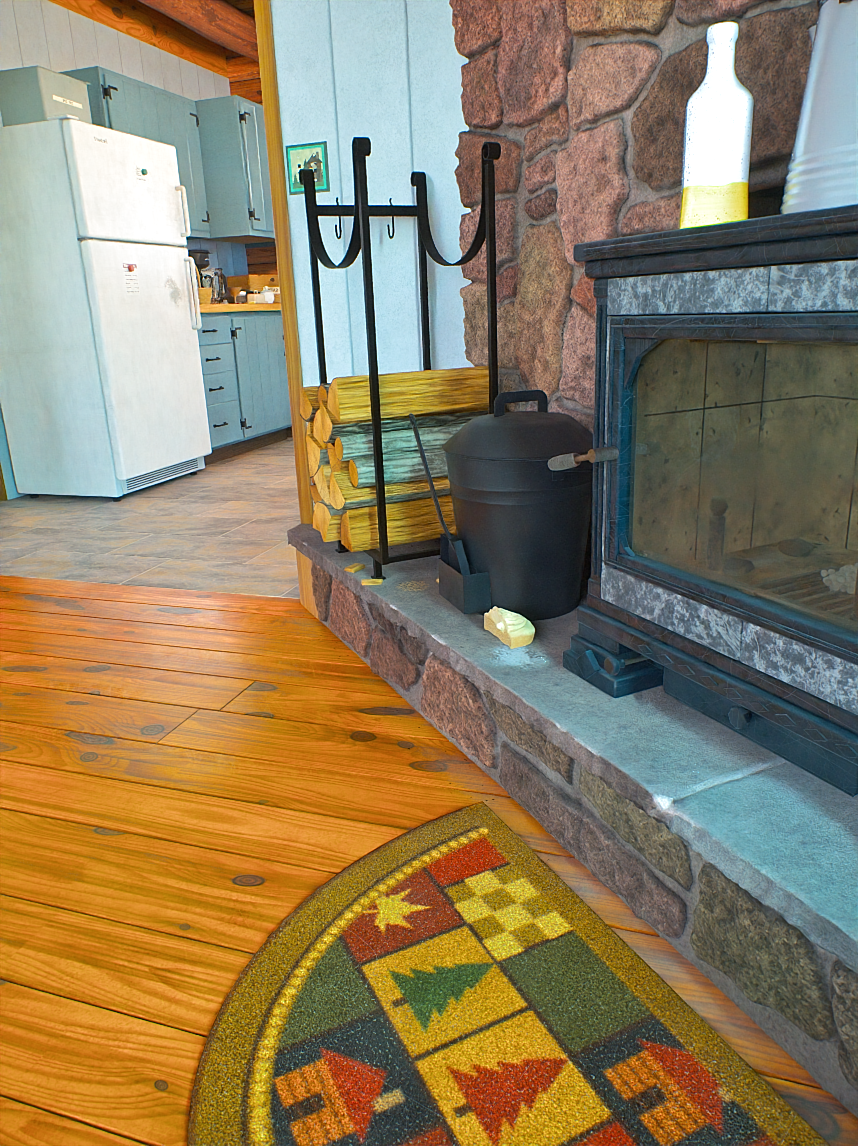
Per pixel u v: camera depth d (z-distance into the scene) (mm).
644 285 1127
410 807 1485
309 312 2328
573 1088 935
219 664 2131
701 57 1347
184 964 1147
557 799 1316
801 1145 859
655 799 1078
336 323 2312
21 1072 993
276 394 5539
